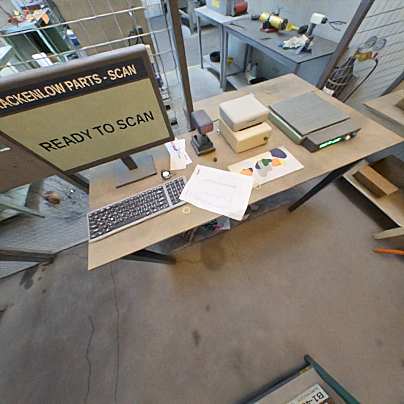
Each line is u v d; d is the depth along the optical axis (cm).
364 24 122.5
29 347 112.7
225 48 222.5
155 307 119.0
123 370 102.5
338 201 151.5
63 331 115.9
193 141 70.3
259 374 96.6
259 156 65.6
